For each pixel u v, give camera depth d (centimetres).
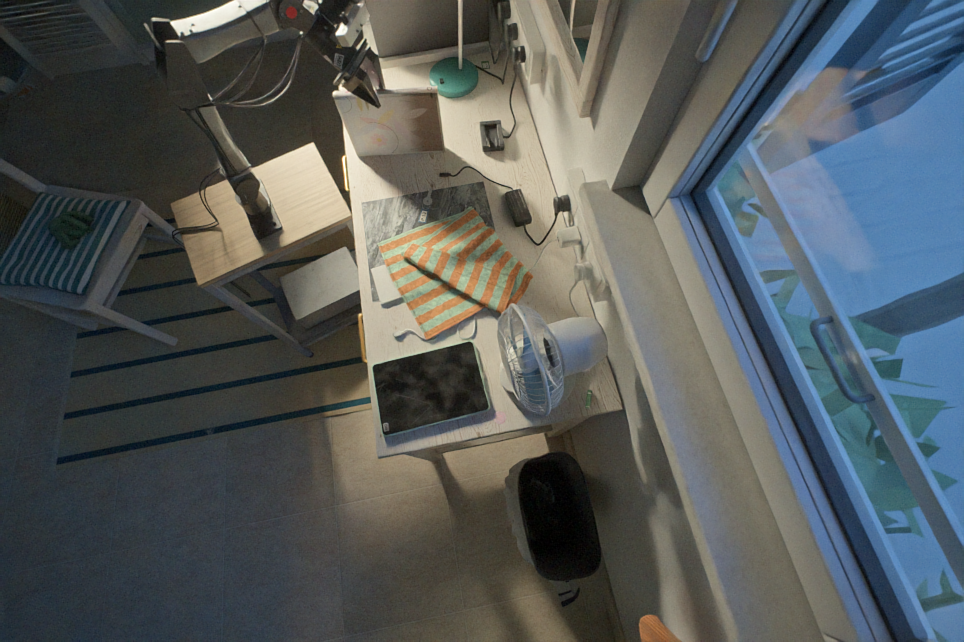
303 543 150.7
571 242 88.2
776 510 53.7
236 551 150.3
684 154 58.9
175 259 193.3
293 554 149.5
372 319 100.1
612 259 72.9
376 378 94.0
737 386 56.9
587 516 118.0
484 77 127.4
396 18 121.1
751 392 54.5
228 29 76.7
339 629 141.2
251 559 149.3
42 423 168.4
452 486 156.2
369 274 104.3
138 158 215.8
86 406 169.9
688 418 63.0
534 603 142.5
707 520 58.1
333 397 168.7
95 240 141.7
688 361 66.1
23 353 179.2
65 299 137.6
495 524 151.4
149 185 209.4
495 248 105.0
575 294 101.2
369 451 161.4
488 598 143.3
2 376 175.8
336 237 195.4
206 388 171.3
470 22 126.2
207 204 109.7
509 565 146.6
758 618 53.9
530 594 143.4
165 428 166.0
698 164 59.1
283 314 165.9
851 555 47.5
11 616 144.8
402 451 89.2
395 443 89.8
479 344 97.3
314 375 172.1
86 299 137.5
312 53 240.1
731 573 55.8
